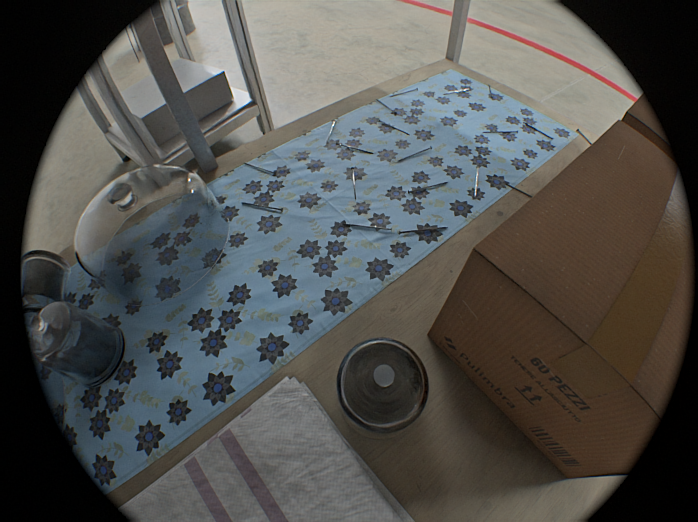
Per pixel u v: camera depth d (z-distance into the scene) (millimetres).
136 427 414
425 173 686
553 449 357
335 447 376
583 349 225
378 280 540
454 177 677
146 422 419
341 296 525
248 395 442
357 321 501
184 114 588
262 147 760
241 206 649
